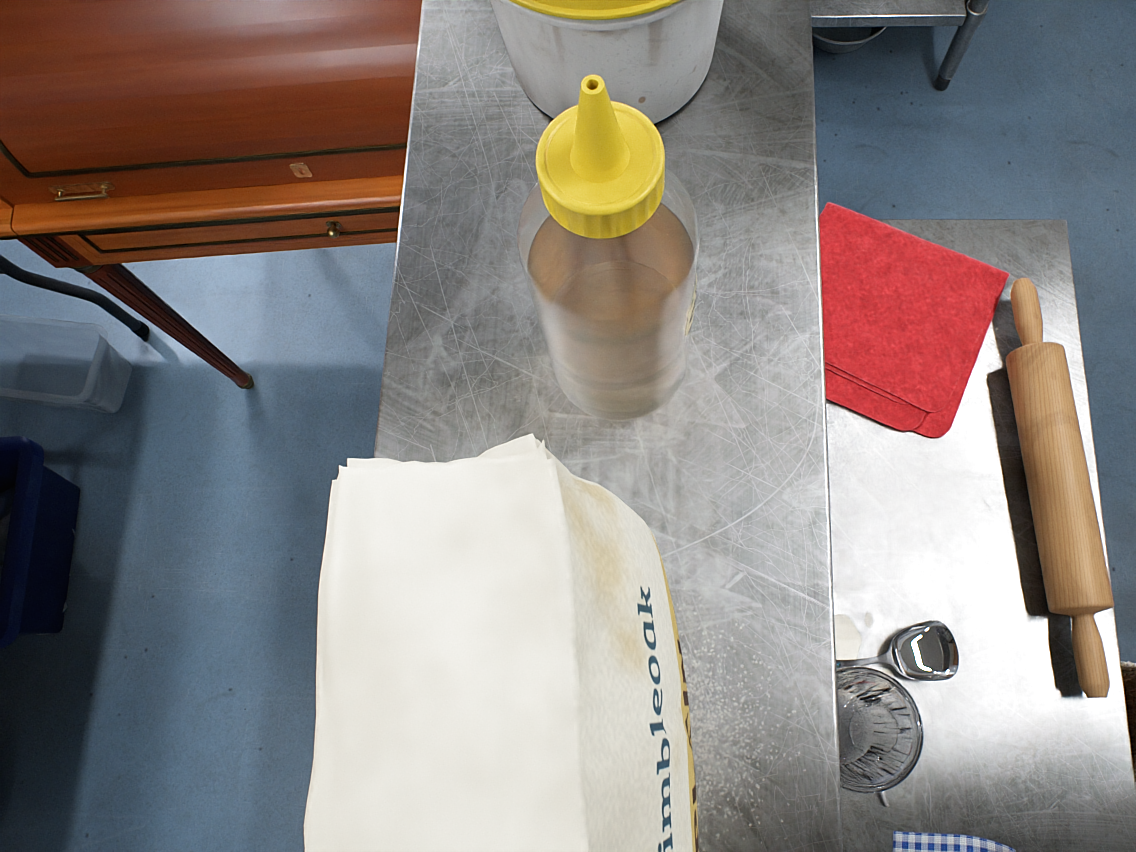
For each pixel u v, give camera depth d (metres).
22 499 1.656
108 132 1.083
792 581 0.413
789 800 0.387
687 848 0.230
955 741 0.822
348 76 1.038
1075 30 2.077
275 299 1.990
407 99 1.061
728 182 0.472
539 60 0.436
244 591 1.812
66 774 1.731
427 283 0.465
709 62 0.479
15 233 1.204
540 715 0.167
